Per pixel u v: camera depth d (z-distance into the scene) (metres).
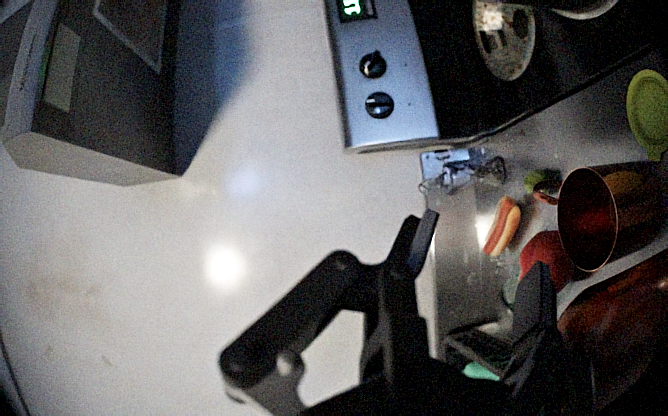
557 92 0.348
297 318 0.095
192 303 0.668
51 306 0.668
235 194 0.680
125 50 0.472
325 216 0.675
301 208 0.677
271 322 0.092
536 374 0.081
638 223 0.179
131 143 0.505
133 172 0.542
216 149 0.685
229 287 0.669
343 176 0.680
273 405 0.080
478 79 0.563
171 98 0.681
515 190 0.489
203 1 0.708
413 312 0.102
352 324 0.663
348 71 0.610
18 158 0.303
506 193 0.521
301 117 0.687
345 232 0.673
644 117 0.188
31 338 0.662
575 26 0.271
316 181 0.679
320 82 0.691
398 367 0.082
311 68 0.693
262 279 0.670
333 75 0.628
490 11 0.491
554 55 0.333
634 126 0.205
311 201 0.677
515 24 0.486
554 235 0.338
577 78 0.299
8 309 0.667
